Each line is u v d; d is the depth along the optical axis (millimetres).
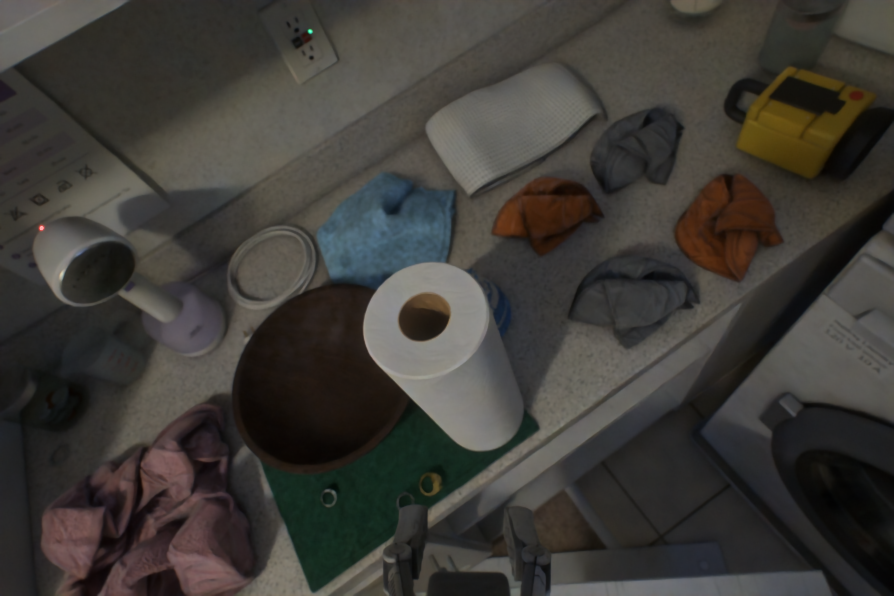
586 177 781
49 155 626
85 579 645
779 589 635
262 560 624
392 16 741
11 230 664
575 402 626
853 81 751
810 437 819
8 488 730
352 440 628
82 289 585
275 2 643
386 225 733
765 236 641
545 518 1396
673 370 1035
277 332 709
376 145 873
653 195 739
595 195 762
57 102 600
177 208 776
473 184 800
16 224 662
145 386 789
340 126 827
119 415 775
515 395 554
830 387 778
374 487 630
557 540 1364
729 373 1461
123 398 788
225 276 858
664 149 718
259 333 695
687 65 840
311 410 684
